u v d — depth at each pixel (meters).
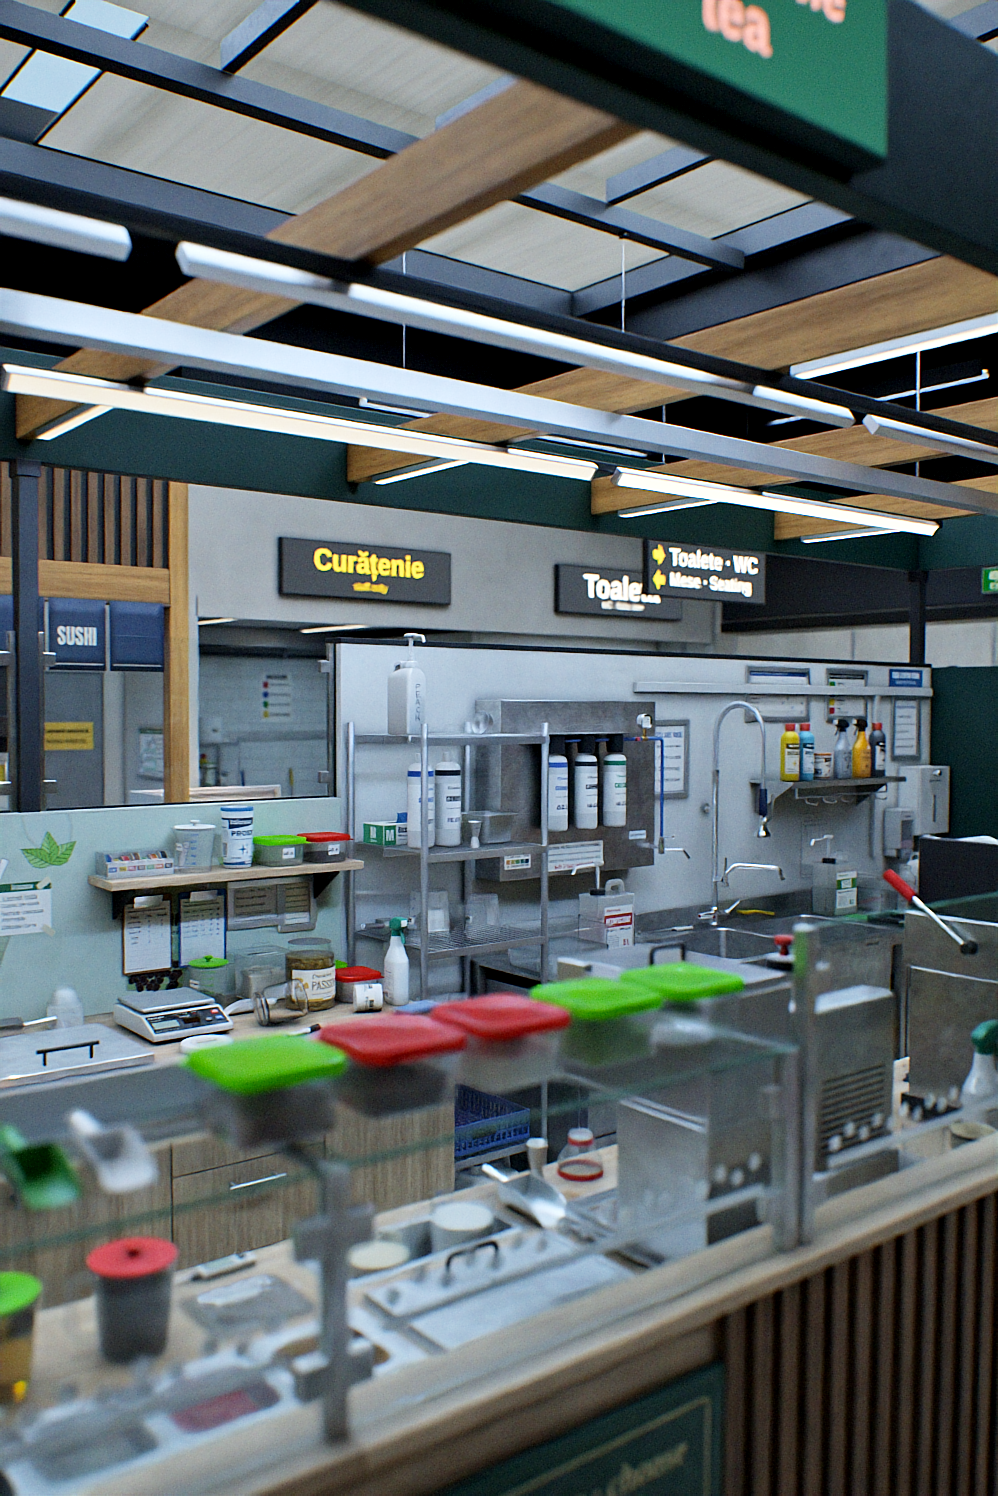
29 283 7.501
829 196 1.742
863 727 5.818
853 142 1.636
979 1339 2.047
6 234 6.715
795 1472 1.773
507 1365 1.456
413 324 2.310
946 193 1.864
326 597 8.020
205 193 6.427
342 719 4.268
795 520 5.634
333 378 2.758
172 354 2.539
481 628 8.809
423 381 2.908
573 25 1.345
